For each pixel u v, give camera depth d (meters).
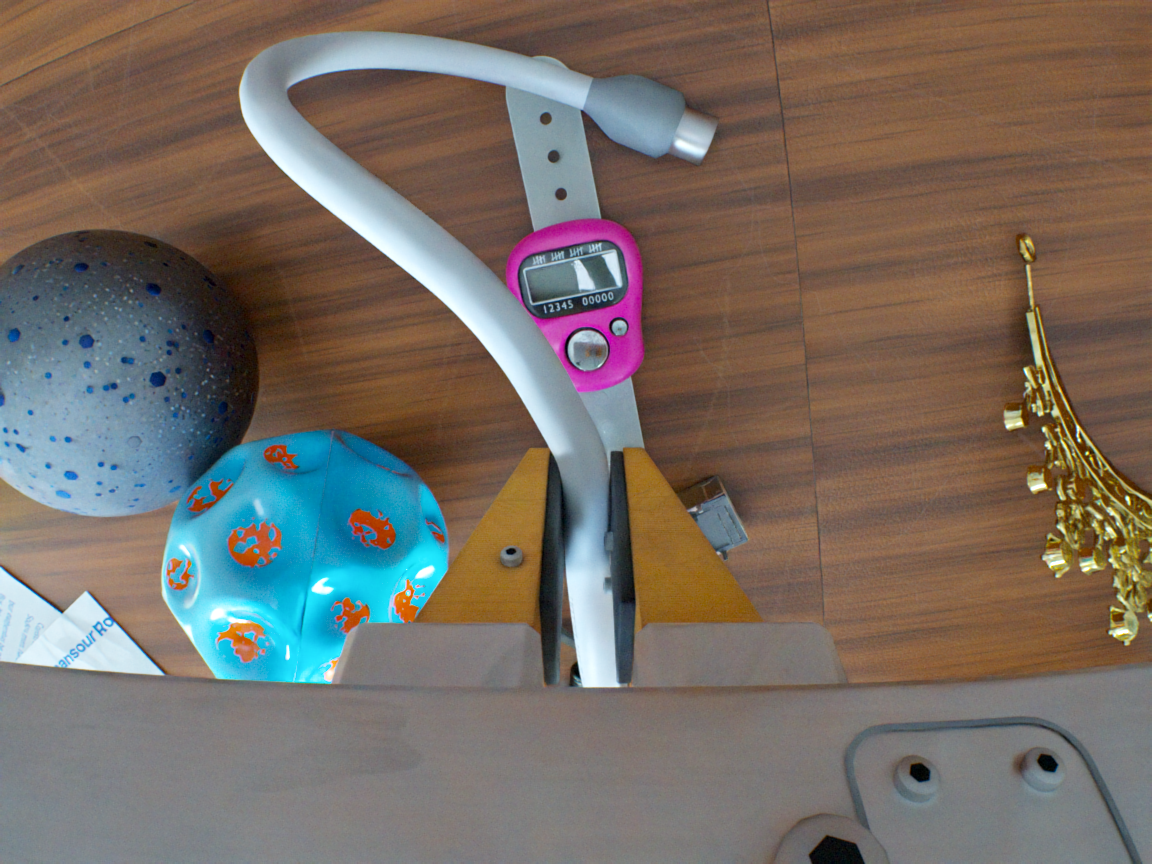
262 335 0.185
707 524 0.174
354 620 0.141
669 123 0.143
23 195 0.179
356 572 0.139
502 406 0.184
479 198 0.167
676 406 0.178
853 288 0.164
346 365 0.185
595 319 0.159
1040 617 0.187
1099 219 0.152
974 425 0.171
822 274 0.164
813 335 0.169
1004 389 0.168
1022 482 0.175
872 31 0.145
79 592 0.223
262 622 0.138
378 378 0.185
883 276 0.162
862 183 0.156
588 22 0.151
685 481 0.185
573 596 0.107
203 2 0.158
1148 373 0.162
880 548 0.185
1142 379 0.162
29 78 0.167
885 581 0.188
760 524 0.187
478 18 0.153
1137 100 0.142
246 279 0.180
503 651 0.063
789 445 0.179
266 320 0.183
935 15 0.142
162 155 0.171
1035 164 0.150
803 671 0.061
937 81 0.147
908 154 0.153
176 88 0.165
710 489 0.177
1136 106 0.142
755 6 0.146
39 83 0.168
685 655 0.063
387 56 0.132
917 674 0.197
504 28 0.154
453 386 0.183
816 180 0.157
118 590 0.220
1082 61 0.141
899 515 0.181
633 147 0.151
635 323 0.160
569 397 0.090
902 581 0.188
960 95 0.147
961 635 0.191
